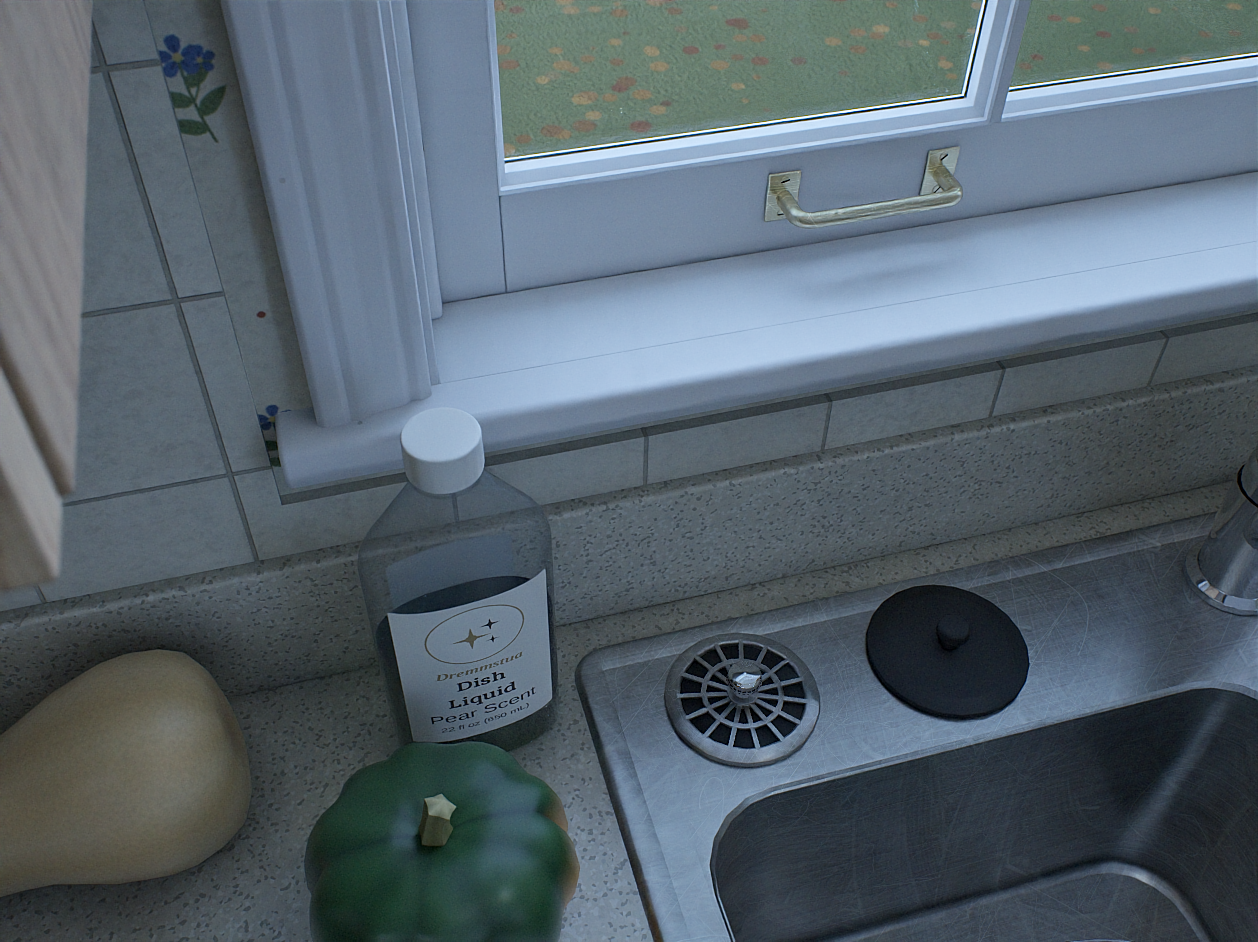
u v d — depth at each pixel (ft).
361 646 2.360
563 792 2.230
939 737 2.306
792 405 2.281
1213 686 2.401
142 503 2.012
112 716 1.915
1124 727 2.426
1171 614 2.511
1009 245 2.323
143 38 1.499
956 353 2.165
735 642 2.429
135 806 1.886
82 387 1.825
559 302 2.193
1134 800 2.646
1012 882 2.756
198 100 1.596
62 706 1.955
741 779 2.242
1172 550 2.631
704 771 2.253
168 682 1.978
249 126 1.592
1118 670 2.414
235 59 1.524
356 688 2.382
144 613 2.139
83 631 2.129
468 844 1.795
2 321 0.604
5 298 0.617
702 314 2.172
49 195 0.765
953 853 2.583
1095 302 2.205
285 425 1.969
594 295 2.208
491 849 1.789
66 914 2.065
